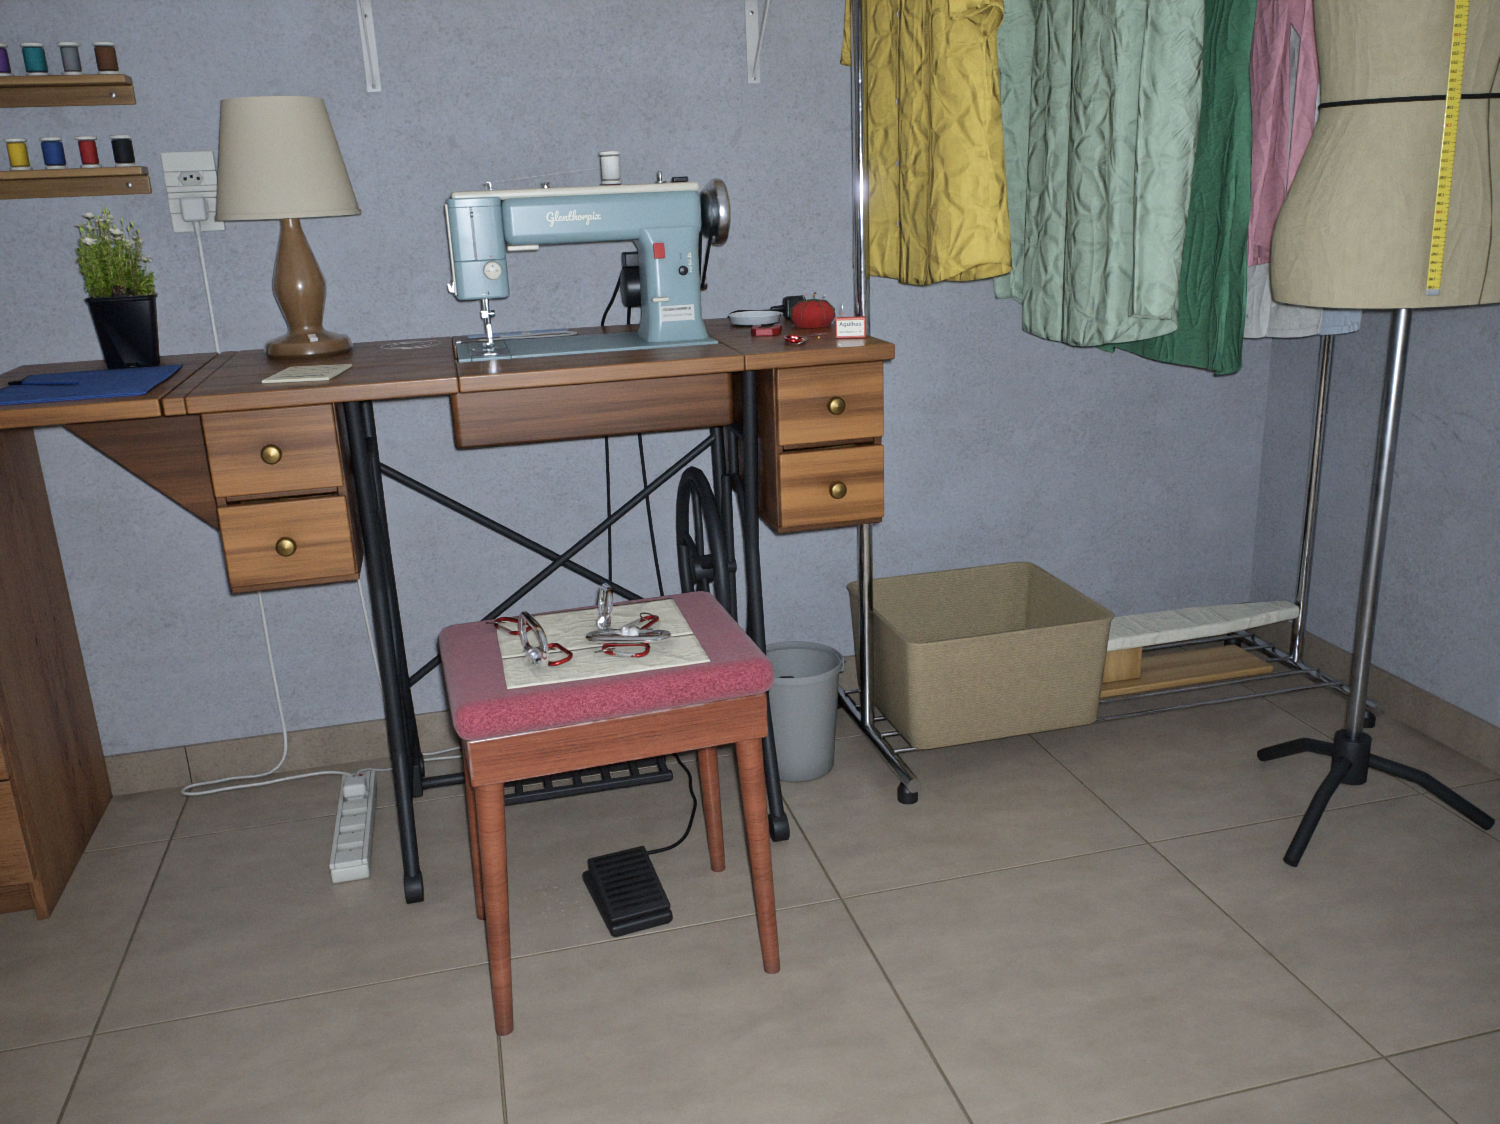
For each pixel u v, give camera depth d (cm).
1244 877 174.6
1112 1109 132.8
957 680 200.0
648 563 225.6
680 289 177.8
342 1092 140.0
